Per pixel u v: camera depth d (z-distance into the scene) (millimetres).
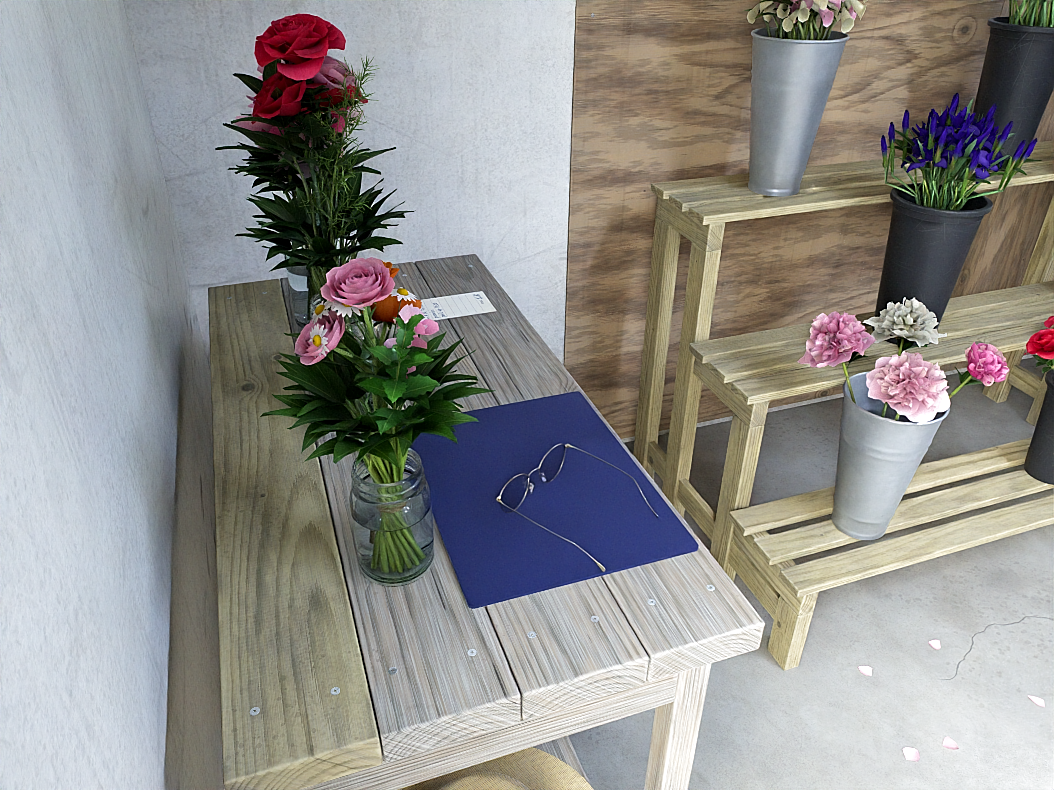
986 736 1588
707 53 1894
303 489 940
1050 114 2351
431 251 1916
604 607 787
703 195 1793
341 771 668
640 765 1530
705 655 764
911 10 2021
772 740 1578
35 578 475
